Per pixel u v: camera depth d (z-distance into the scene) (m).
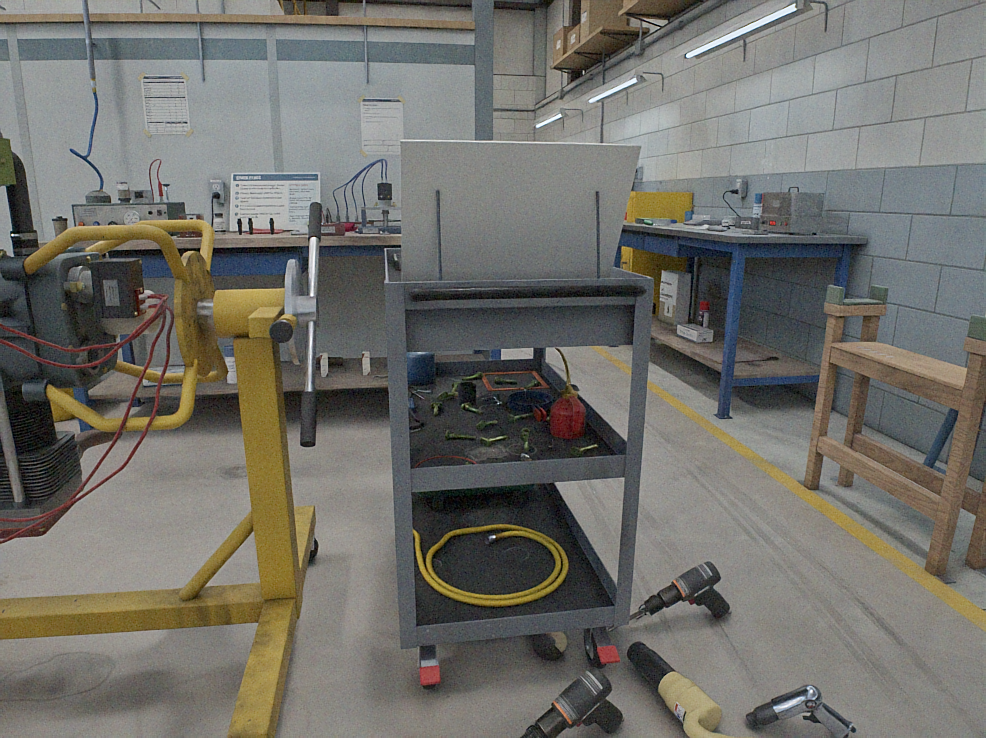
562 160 1.149
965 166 2.440
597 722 1.250
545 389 1.907
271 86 3.116
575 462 1.284
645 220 4.076
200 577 1.433
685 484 2.433
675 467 2.590
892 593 1.730
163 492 2.341
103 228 1.071
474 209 1.192
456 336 1.212
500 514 1.903
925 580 1.786
